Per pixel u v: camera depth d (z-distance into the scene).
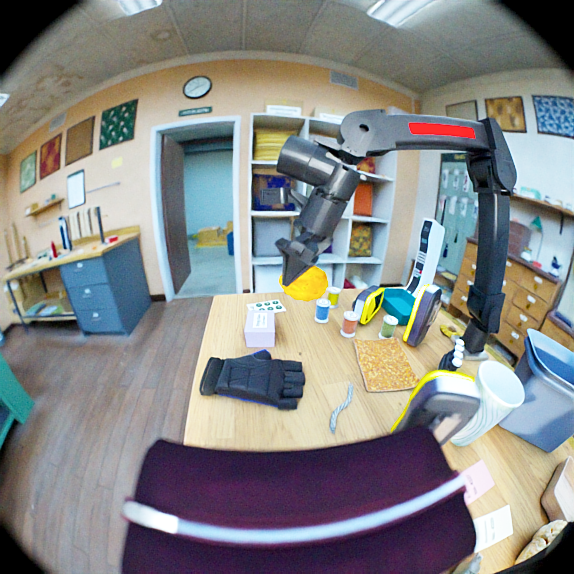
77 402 0.894
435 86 1.174
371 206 2.153
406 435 0.113
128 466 0.673
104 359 1.346
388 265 2.734
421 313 0.339
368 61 1.143
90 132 1.113
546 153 0.442
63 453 0.521
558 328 0.537
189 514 0.064
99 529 0.265
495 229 0.220
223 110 1.499
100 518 0.326
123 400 1.055
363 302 0.423
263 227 1.956
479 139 0.161
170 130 1.522
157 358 1.481
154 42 0.576
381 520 0.066
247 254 2.316
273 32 0.815
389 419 0.242
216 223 5.721
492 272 0.252
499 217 0.208
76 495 0.353
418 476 0.082
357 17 0.503
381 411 0.255
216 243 4.969
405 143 0.201
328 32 0.778
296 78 1.414
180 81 1.184
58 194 1.311
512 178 0.160
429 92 1.343
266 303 0.523
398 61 0.986
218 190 5.279
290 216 2.181
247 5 0.415
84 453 0.609
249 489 0.083
